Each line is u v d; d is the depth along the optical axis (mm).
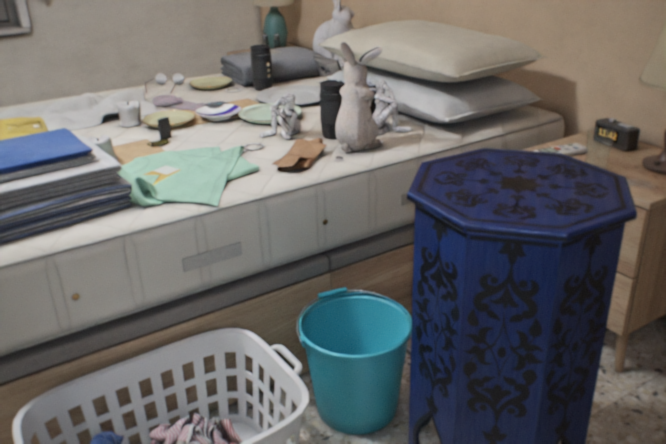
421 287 1286
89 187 1473
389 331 1729
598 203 1152
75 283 1405
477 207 1151
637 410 1692
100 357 1486
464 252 1134
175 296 1561
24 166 1402
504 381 1219
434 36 2020
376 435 1636
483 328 1183
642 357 1888
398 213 1857
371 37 2153
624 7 1910
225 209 1553
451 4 2502
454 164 1347
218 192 1593
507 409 1244
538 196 1187
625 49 1941
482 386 1238
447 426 1321
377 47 1722
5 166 1385
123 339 1502
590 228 1073
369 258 1847
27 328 1382
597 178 1257
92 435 1494
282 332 1759
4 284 1323
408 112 2082
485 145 1961
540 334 1156
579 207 1139
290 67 2601
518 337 1172
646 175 1717
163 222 1477
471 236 1114
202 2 3637
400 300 1972
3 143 1528
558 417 1268
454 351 1234
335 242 1773
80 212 1458
